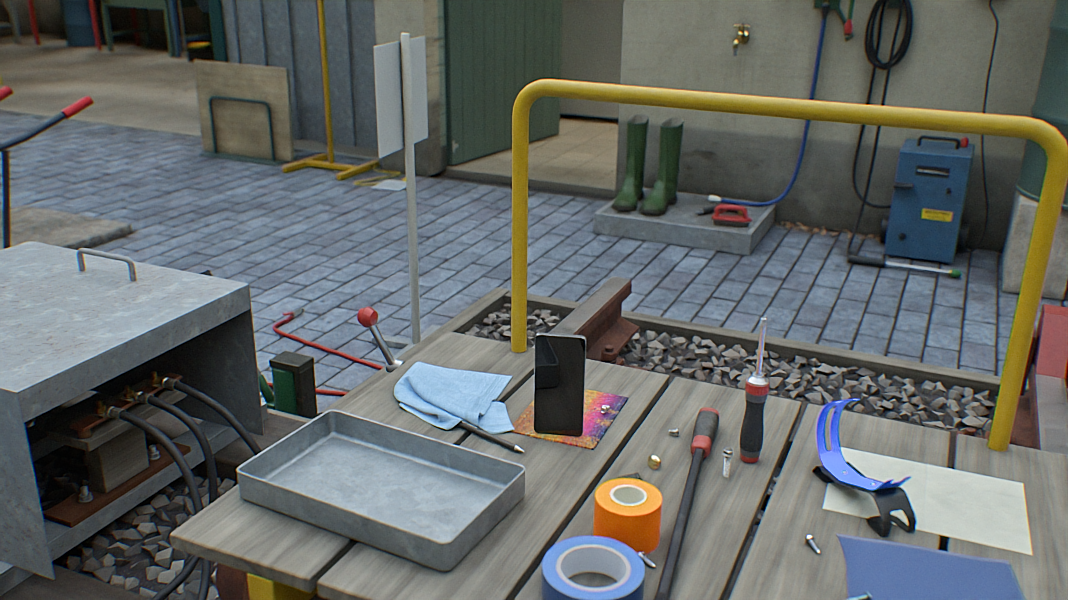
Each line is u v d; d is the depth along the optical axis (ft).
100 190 15.392
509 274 12.039
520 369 5.534
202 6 29.186
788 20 13.310
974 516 4.233
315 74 17.694
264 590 3.895
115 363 5.545
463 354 5.714
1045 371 7.057
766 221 13.642
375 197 15.268
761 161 14.096
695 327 9.124
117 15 32.727
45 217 13.552
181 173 16.464
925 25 12.643
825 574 3.838
